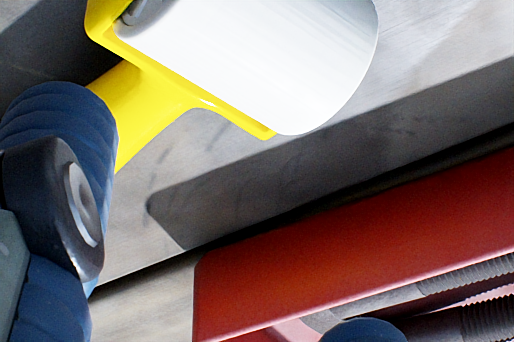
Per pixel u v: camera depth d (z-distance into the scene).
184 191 0.395
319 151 0.377
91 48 0.334
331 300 0.375
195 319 0.406
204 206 0.403
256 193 0.396
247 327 0.389
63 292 0.091
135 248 0.425
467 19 0.325
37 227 0.093
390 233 0.377
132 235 0.418
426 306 0.454
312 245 0.394
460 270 0.392
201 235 0.418
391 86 0.350
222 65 0.271
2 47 0.333
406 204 0.380
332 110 0.286
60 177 0.096
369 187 0.401
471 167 0.374
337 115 0.361
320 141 0.372
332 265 0.383
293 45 0.272
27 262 0.091
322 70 0.278
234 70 0.273
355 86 0.284
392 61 0.340
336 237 0.389
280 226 0.410
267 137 0.316
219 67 0.272
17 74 0.343
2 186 0.095
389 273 0.367
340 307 0.417
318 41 0.275
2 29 0.326
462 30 0.329
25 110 0.126
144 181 0.390
